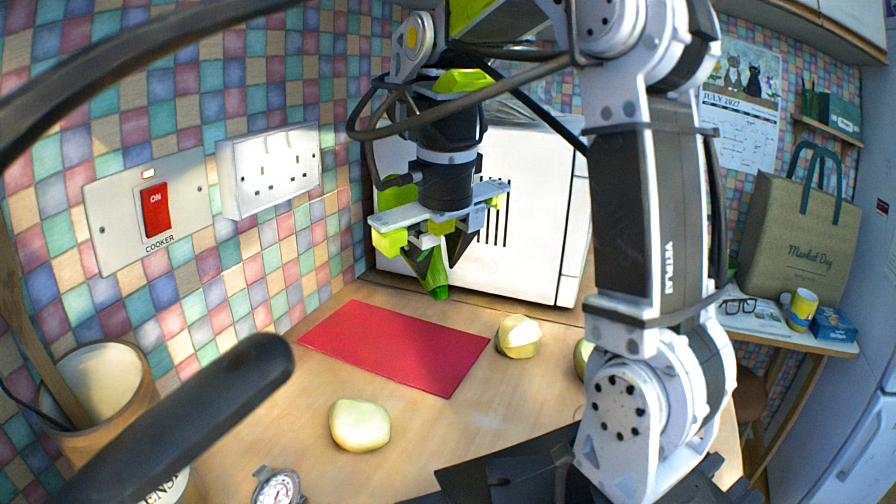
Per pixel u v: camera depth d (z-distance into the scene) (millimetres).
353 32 562
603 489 213
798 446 931
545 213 563
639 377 186
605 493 211
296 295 573
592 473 220
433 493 295
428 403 448
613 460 203
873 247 694
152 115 308
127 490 93
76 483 85
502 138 546
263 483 267
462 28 276
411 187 455
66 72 56
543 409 437
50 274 231
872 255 699
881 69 505
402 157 615
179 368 390
